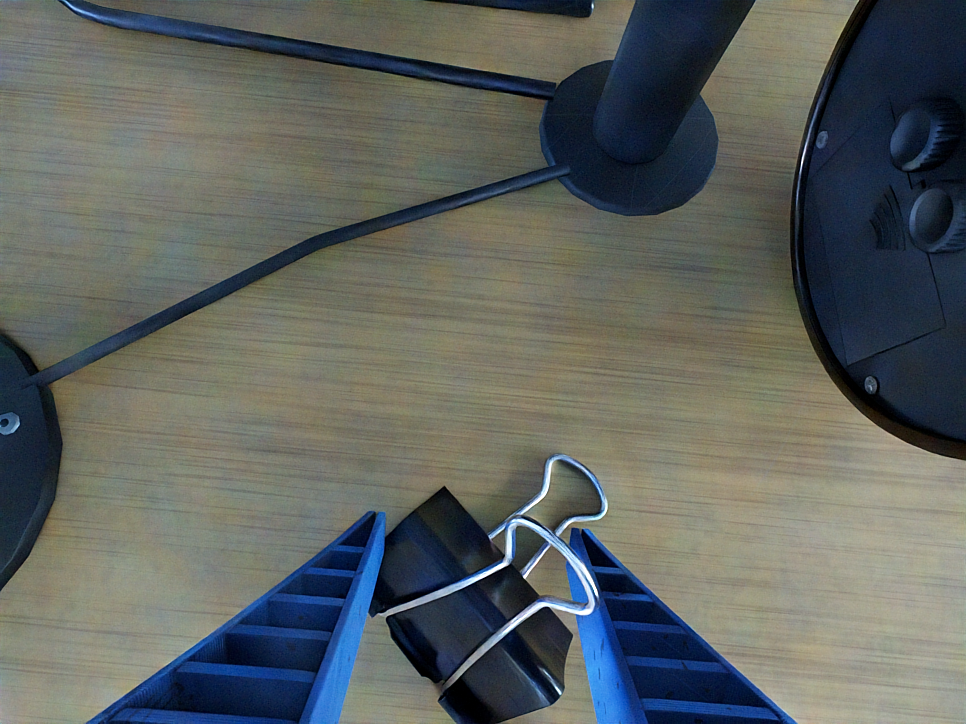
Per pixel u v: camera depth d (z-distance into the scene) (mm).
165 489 148
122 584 141
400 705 136
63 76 183
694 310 168
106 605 140
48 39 187
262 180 175
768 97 191
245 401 155
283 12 194
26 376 149
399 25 194
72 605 140
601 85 186
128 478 149
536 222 174
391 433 154
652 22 131
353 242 170
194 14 192
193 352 159
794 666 141
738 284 171
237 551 144
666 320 167
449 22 195
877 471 156
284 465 151
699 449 156
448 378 159
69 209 170
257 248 168
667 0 125
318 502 149
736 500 153
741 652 142
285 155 178
